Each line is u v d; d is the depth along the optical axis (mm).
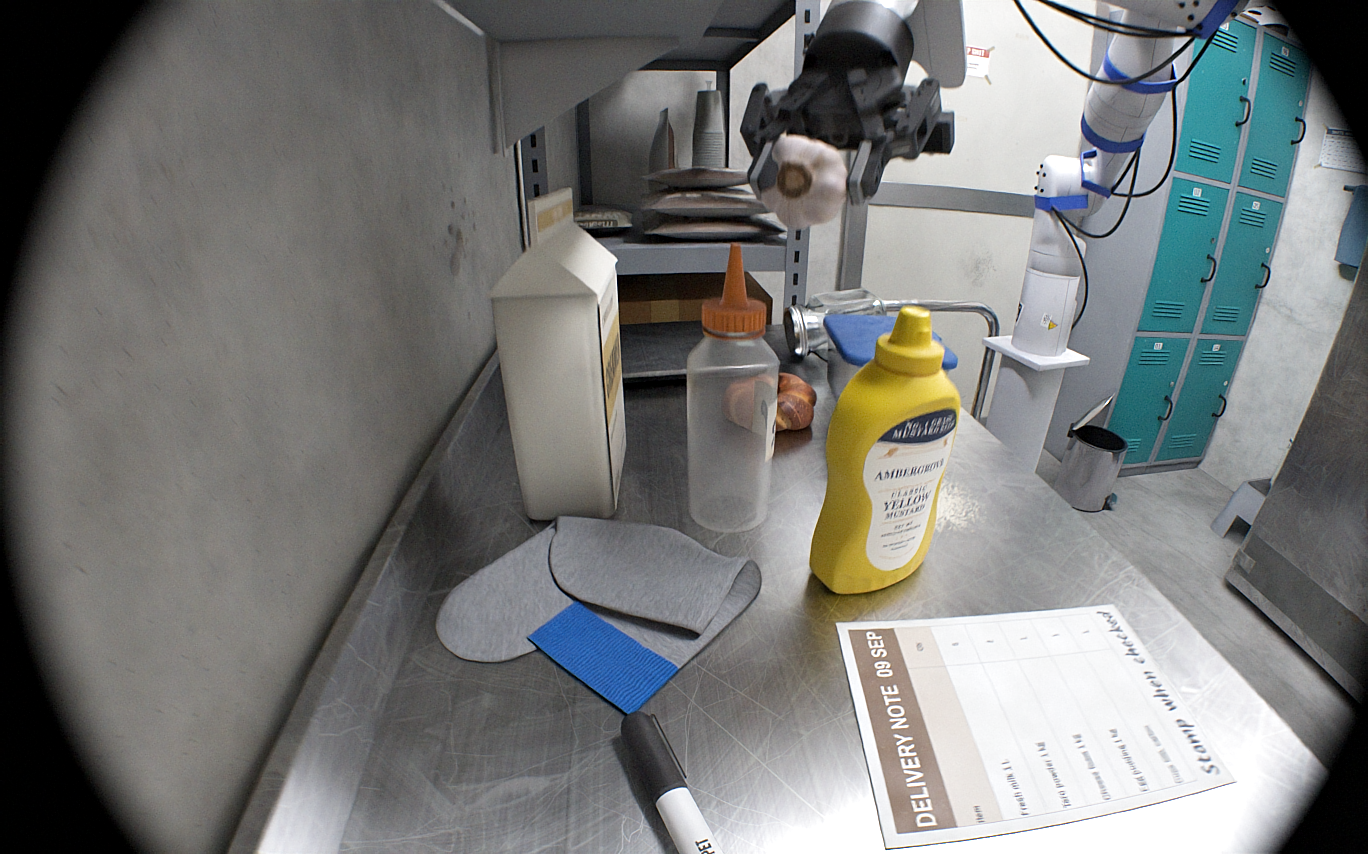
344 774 225
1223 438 1990
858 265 1906
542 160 788
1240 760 229
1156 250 1604
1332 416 1080
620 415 500
